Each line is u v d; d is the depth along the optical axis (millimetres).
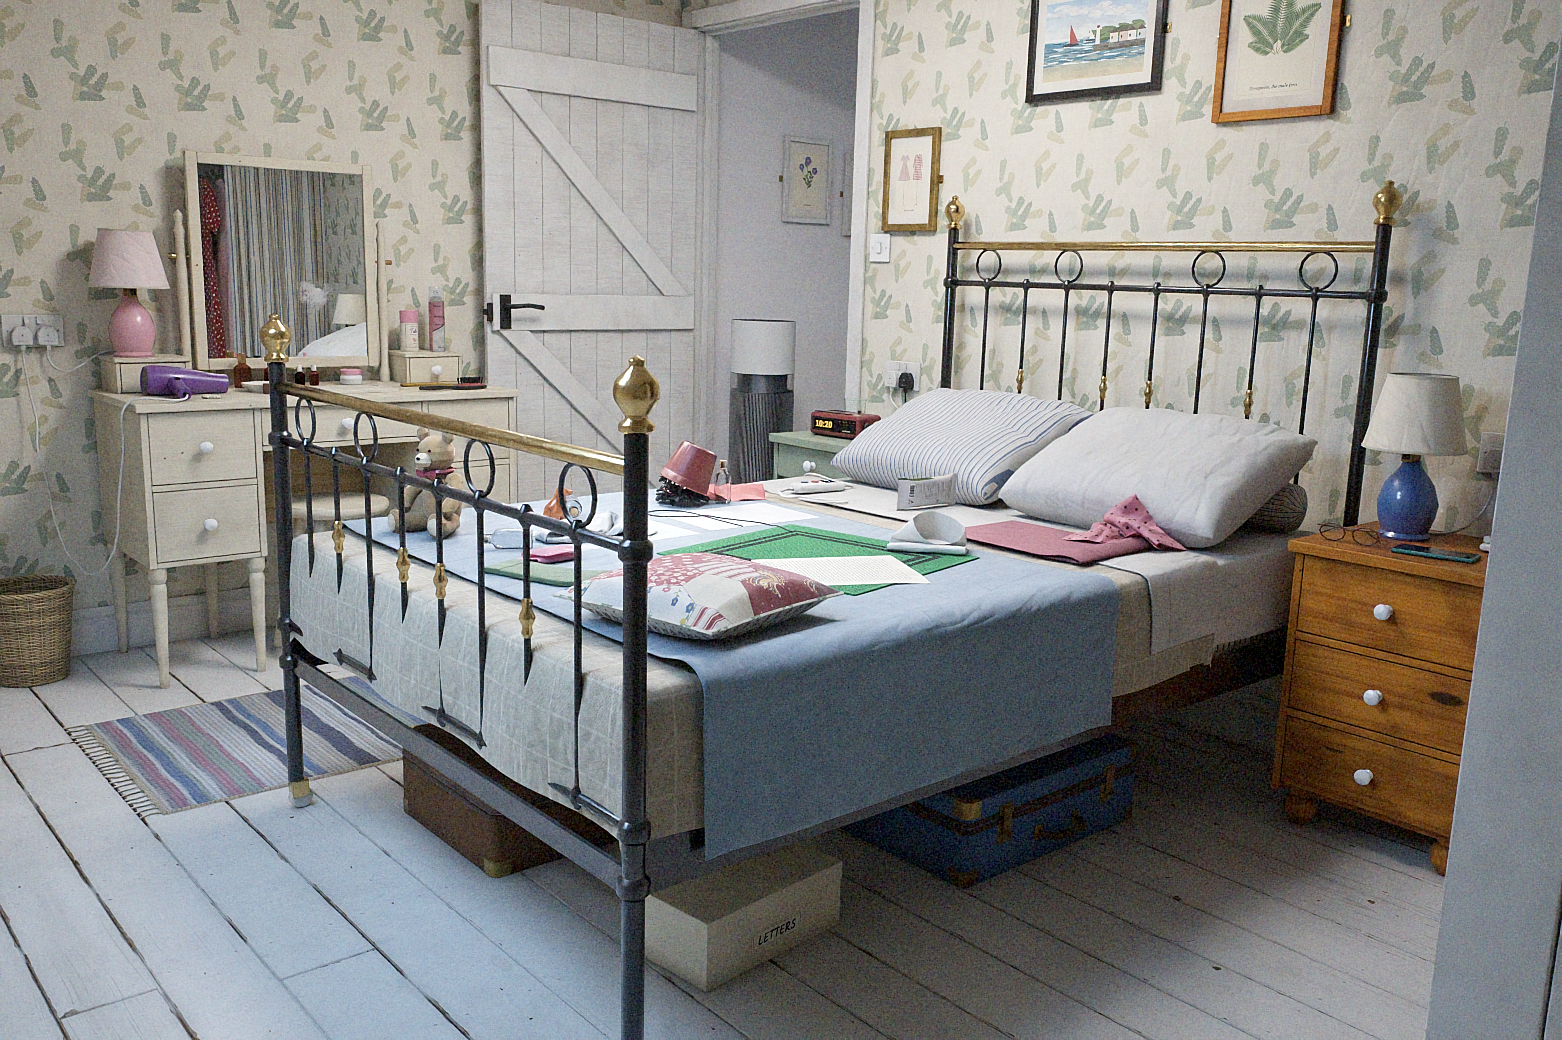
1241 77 3073
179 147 3666
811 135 5166
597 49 4361
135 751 2982
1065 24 3432
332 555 2448
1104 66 3355
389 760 2971
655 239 4637
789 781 1864
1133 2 3271
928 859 2494
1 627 3352
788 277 5208
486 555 2411
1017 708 2191
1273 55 3008
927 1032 1970
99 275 3448
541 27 4216
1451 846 1210
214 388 3555
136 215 3623
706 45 4662
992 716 2151
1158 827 2739
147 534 3327
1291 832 2736
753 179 5013
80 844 2517
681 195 4679
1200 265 3217
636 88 4464
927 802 2479
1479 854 1192
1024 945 2237
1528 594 1137
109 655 3705
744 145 4958
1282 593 2780
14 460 3526
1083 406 3528
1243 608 2678
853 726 1933
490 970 2109
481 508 1940
